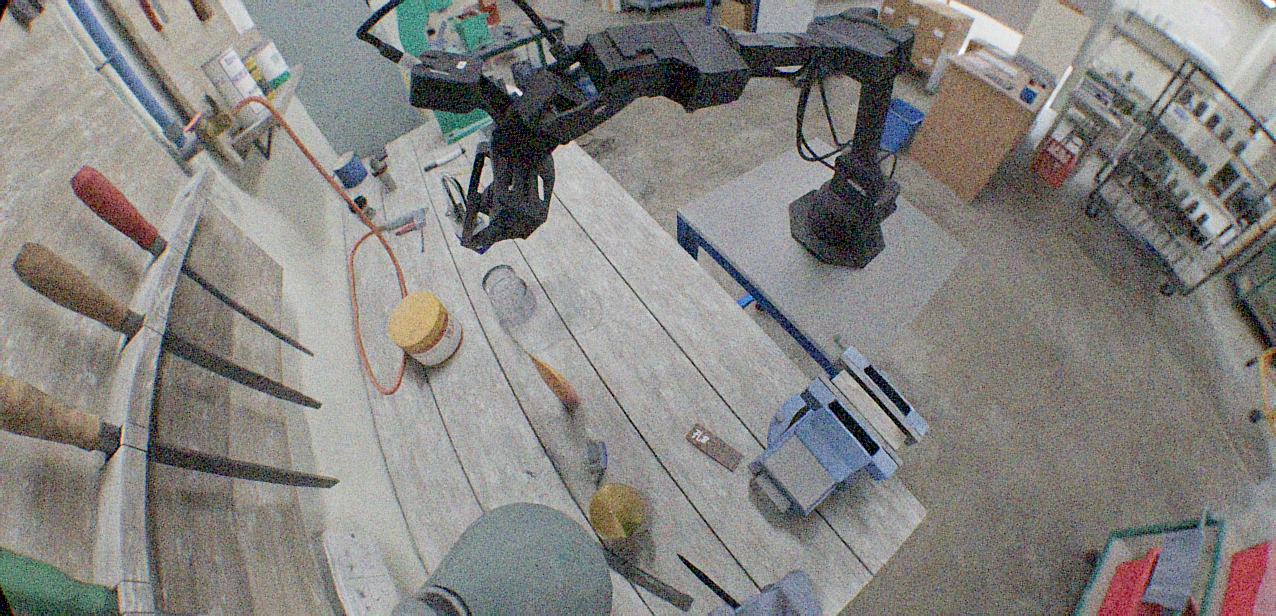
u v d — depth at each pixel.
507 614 0.148
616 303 0.677
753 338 0.634
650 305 0.673
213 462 0.162
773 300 0.631
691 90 0.260
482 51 1.659
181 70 0.244
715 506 0.495
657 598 0.427
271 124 0.404
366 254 0.767
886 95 0.409
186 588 0.099
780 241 0.697
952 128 1.821
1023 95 1.360
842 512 0.478
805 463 0.420
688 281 0.699
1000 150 1.624
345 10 0.705
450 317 0.607
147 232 0.155
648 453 0.538
